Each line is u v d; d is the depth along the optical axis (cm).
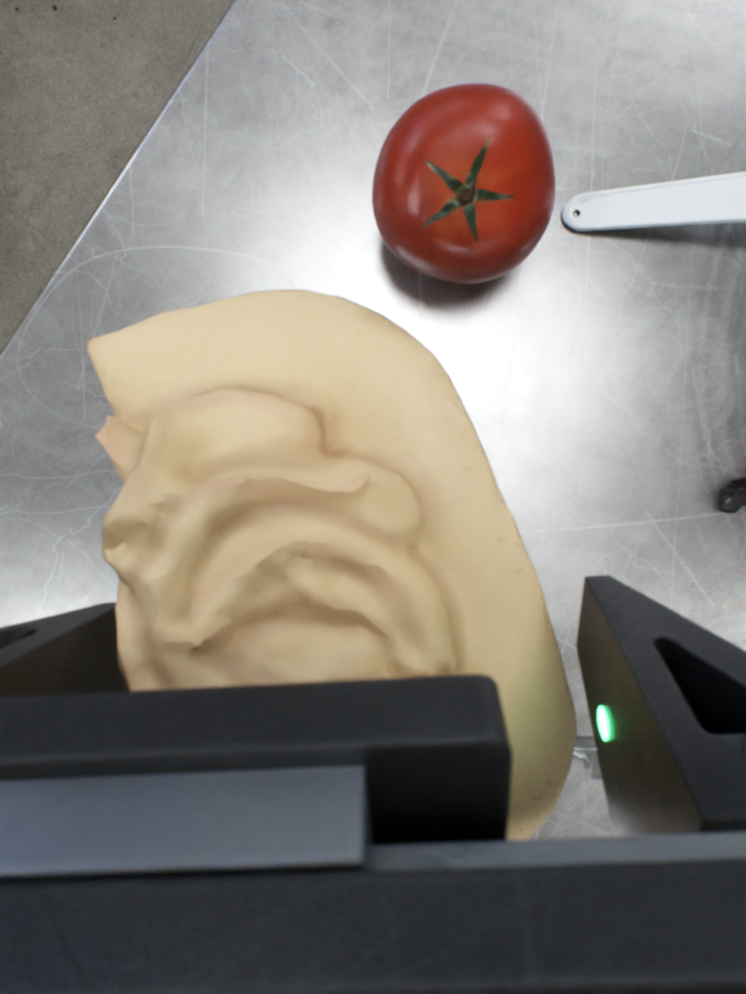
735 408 26.0
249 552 10.4
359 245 26.6
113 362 12.2
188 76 26.8
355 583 11.0
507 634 11.6
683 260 26.0
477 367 26.5
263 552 10.4
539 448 26.4
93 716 5.7
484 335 26.4
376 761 5.3
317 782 5.3
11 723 5.7
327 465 11.2
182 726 5.5
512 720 11.6
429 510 11.6
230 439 11.1
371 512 11.2
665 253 26.0
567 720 11.9
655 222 24.9
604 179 26.0
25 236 113.6
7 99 113.1
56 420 27.4
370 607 10.9
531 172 21.2
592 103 26.0
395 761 5.3
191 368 12.0
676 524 26.3
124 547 10.1
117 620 10.2
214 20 111.1
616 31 25.9
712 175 25.8
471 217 21.6
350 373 11.8
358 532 11.0
